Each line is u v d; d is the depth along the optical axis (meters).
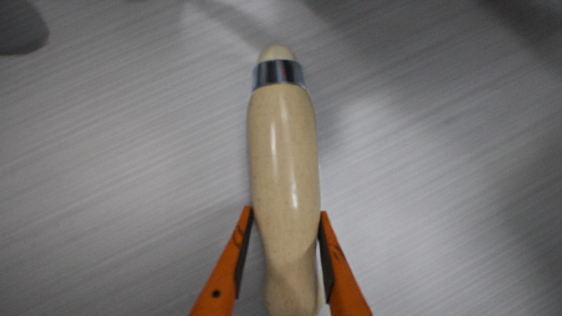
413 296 0.118
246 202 0.116
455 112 0.125
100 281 0.111
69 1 0.117
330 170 0.119
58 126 0.113
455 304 0.119
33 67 0.114
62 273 0.110
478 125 0.125
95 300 0.110
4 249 0.109
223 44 0.120
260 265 0.115
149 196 0.114
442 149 0.123
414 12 0.126
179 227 0.114
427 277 0.119
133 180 0.114
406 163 0.122
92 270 0.111
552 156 0.127
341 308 0.065
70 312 0.109
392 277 0.118
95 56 0.116
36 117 0.113
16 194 0.111
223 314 0.061
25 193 0.111
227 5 0.121
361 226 0.119
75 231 0.111
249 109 0.092
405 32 0.126
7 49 0.114
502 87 0.127
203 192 0.115
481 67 0.127
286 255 0.087
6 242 0.109
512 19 0.130
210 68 0.119
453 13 0.128
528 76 0.128
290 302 0.086
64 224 0.111
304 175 0.086
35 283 0.109
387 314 0.117
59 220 0.111
